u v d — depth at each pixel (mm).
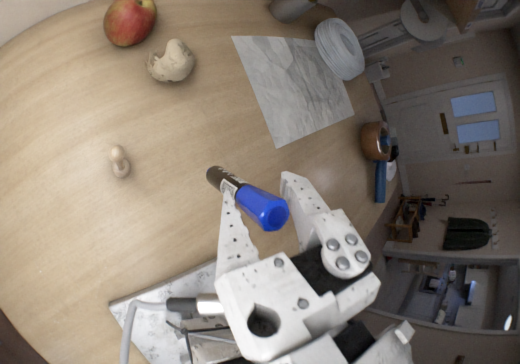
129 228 203
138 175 213
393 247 2424
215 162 272
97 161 184
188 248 243
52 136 148
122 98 201
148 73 220
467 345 702
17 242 108
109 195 192
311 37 421
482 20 586
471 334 759
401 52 1887
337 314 67
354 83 517
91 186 179
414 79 2174
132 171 209
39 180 137
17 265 102
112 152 112
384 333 62
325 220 96
